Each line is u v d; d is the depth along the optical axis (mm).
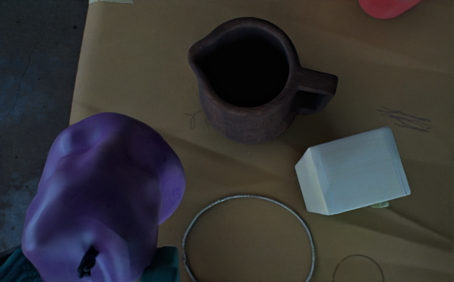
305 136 615
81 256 212
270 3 643
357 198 395
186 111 631
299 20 637
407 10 628
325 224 598
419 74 616
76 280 213
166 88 637
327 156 401
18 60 1624
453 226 587
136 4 657
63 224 203
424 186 596
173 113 632
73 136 276
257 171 613
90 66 650
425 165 599
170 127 629
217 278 599
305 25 635
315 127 616
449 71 613
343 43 628
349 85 620
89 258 201
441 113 607
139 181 230
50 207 204
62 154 273
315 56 629
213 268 601
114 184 213
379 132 400
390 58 621
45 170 287
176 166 293
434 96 610
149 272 206
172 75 639
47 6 1644
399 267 585
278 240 600
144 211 218
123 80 643
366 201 394
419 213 592
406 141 605
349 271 588
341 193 397
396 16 623
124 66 646
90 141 272
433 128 605
